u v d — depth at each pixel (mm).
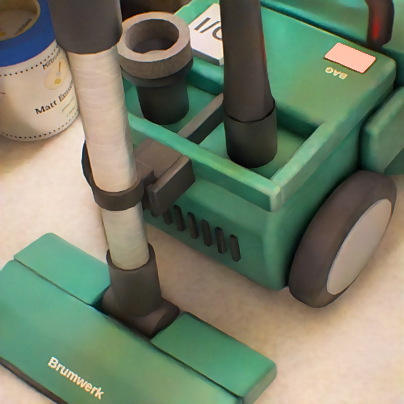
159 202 724
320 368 833
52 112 1008
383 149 796
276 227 739
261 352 849
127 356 808
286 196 715
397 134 808
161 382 791
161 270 914
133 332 825
